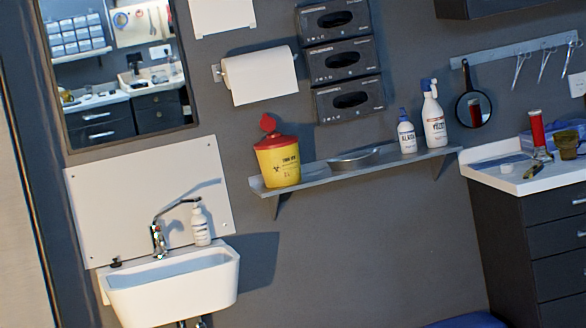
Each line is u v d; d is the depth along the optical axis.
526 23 4.767
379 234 4.740
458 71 4.731
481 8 4.384
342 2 4.525
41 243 4.011
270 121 4.554
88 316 4.539
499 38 4.751
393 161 4.530
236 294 4.314
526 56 4.782
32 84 4.400
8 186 3.970
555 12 4.787
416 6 4.666
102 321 4.552
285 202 4.647
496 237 4.604
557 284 4.372
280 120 4.606
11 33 4.364
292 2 4.564
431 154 4.545
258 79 4.444
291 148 4.460
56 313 4.049
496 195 4.508
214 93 4.541
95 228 4.506
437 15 4.667
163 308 4.217
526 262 4.381
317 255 4.697
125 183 4.511
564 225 4.352
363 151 4.680
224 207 4.599
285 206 4.648
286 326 4.704
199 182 4.568
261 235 4.642
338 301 4.736
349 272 4.732
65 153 4.452
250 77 4.437
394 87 4.685
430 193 4.765
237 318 4.659
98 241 4.514
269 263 4.661
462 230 4.810
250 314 4.668
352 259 4.729
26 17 4.369
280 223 4.652
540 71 4.767
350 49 4.552
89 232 4.504
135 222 4.535
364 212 4.717
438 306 4.826
